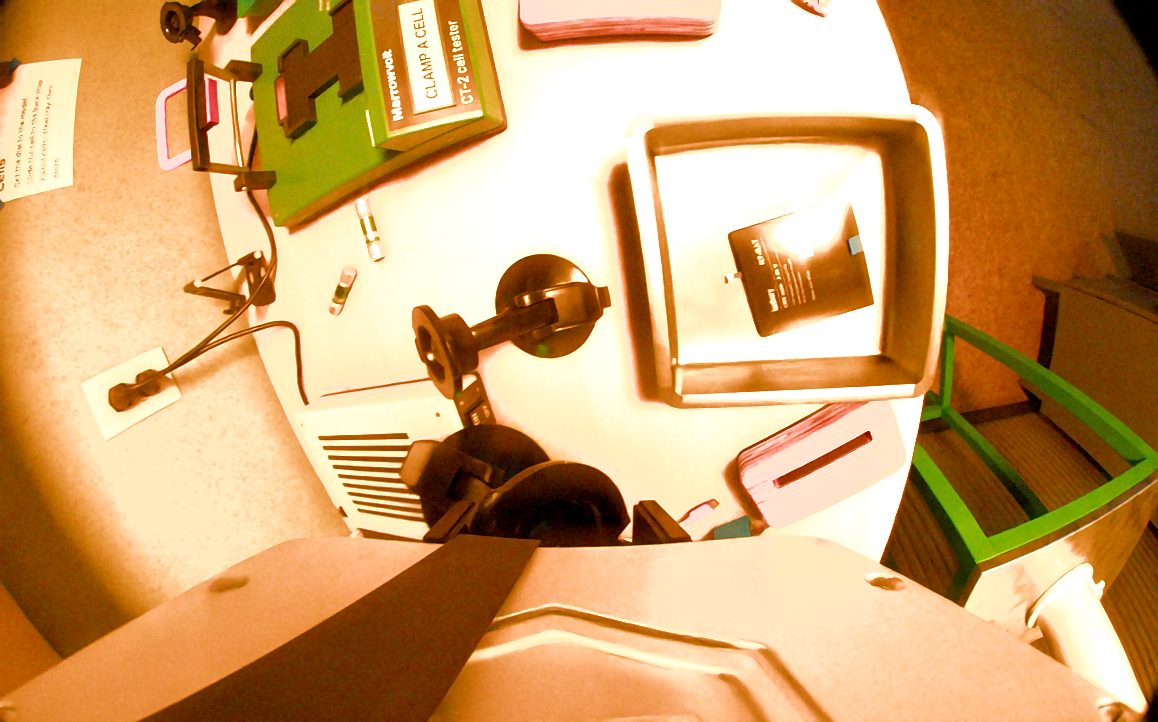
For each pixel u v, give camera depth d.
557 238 0.240
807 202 0.177
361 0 0.139
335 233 0.294
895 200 0.152
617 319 0.251
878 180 0.154
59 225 0.149
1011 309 0.661
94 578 0.166
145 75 0.193
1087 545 0.120
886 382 0.165
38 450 0.136
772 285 0.198
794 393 0.183
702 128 0.154
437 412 0.267
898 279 0.168
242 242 0.343
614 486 0.120
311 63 0.185
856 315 0.192
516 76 0.198
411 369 0.328
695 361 0.241
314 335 0.356
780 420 0.241
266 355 0.407
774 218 0.185
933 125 0.099
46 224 0.132
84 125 0.140
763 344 0.222
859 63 0.128
